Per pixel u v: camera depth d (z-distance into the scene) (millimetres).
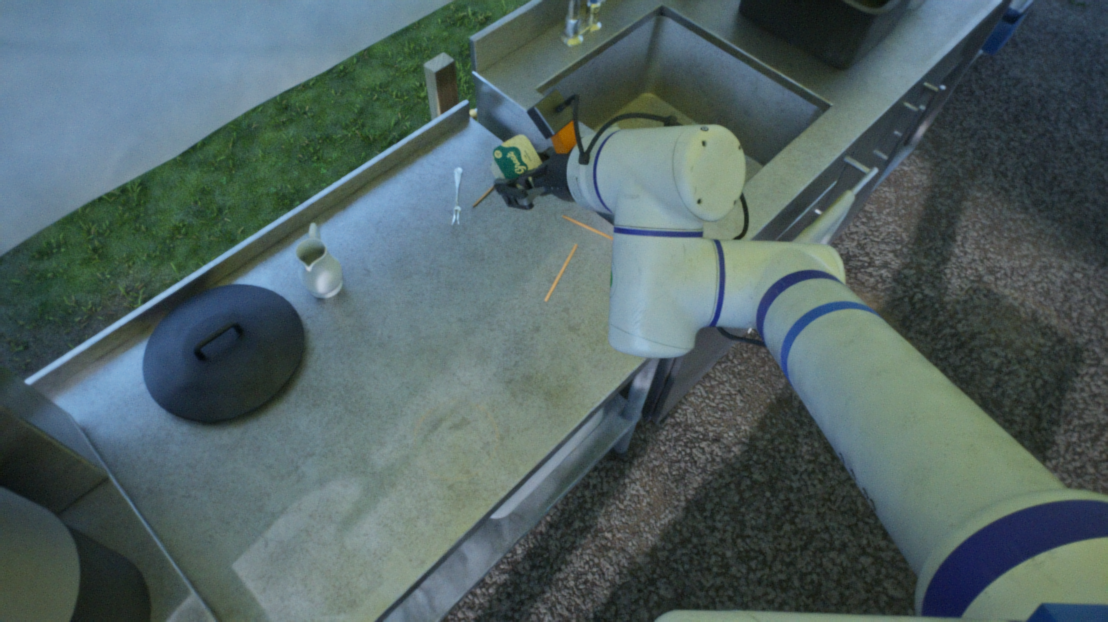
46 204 1004
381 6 1222
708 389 2021
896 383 491
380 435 1101
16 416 832
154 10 946
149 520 1020
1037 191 2474
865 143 1508
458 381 1155
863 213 2393
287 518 1029
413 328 1205
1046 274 2282
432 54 2754
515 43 1432
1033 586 314
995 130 2631
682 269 746
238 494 1045
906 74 1449
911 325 2160
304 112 2561
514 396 1144
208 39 1032
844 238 2332
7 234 985
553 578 1733
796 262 723
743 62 1486
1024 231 2375
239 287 1211
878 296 2213
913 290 2230
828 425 533
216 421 1104
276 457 1076
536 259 1291
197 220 2284
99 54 926
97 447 1075
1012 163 2543
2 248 991
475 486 1063
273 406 1121
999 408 2021
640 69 1654
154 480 1051
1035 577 316
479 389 1149
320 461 1076
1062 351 2129
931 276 2262
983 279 2263
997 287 2248
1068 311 2208
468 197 1364
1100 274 2289
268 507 1036
